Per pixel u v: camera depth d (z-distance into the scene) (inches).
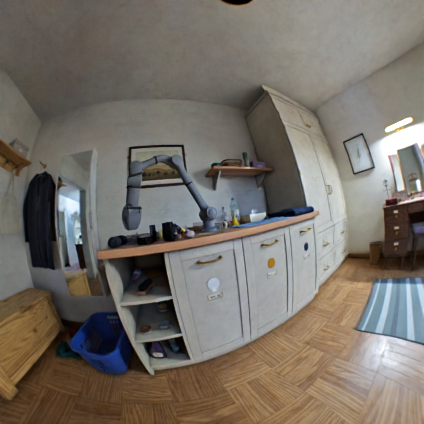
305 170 47.83
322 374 8.21
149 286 27.37
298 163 46.40
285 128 47.67
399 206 20.71
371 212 44.32
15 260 18.04
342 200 59.26
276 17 12.76
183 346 27.96
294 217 34.80
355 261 49.75
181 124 57.29
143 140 50.98
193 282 25.91
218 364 22.80
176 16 15.52
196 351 23.03
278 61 35.88
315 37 15.08
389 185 31.05
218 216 56.69
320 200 49.05
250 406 7.34
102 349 23.15
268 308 30.59
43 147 34.19
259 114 58.98
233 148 64.09
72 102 35.93
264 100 53.35
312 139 55.15
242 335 27.27
